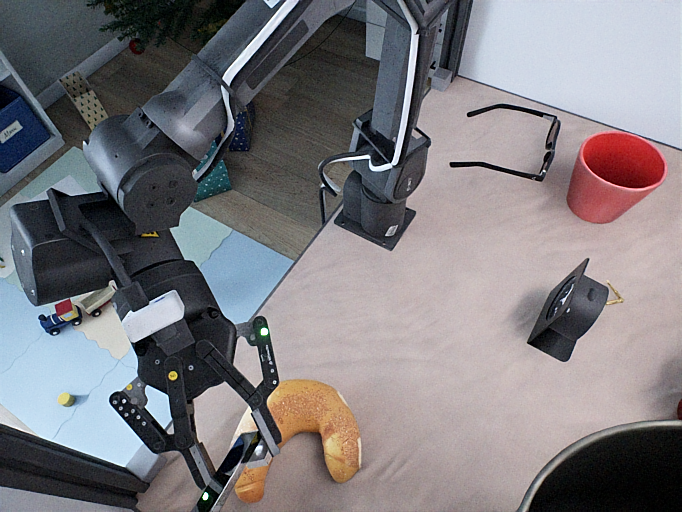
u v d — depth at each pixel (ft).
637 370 1.874
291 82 7.364
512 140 2.570
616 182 2.292
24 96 6.151
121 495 1.597
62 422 4.701
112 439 4.589
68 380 4.931
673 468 1.036
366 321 2.046
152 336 1.120
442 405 1.840
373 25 6.457
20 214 1.094
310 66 7.551
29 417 4.745
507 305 2.052
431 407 1.839
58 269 1.122
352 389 1.892
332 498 1.688
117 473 1.508
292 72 7.494
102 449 4.544
